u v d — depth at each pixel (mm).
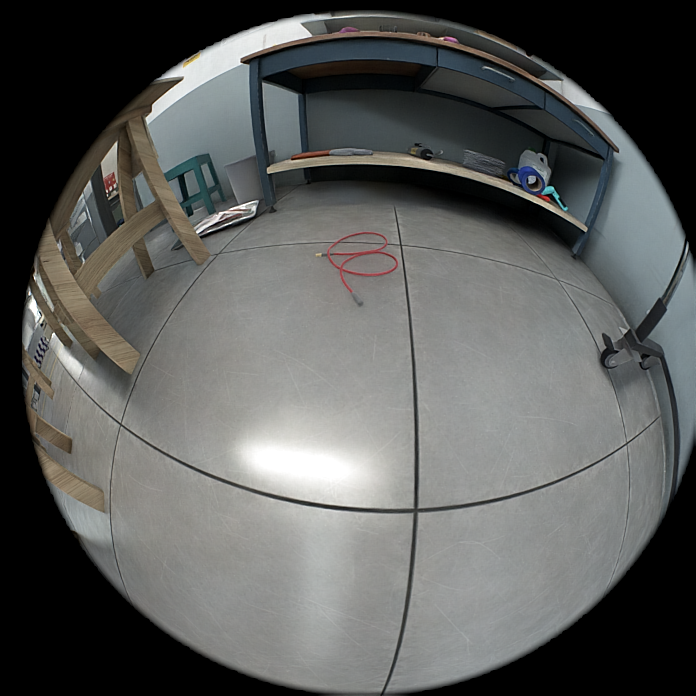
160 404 274
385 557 176
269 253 536
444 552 174
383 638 87
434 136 805
